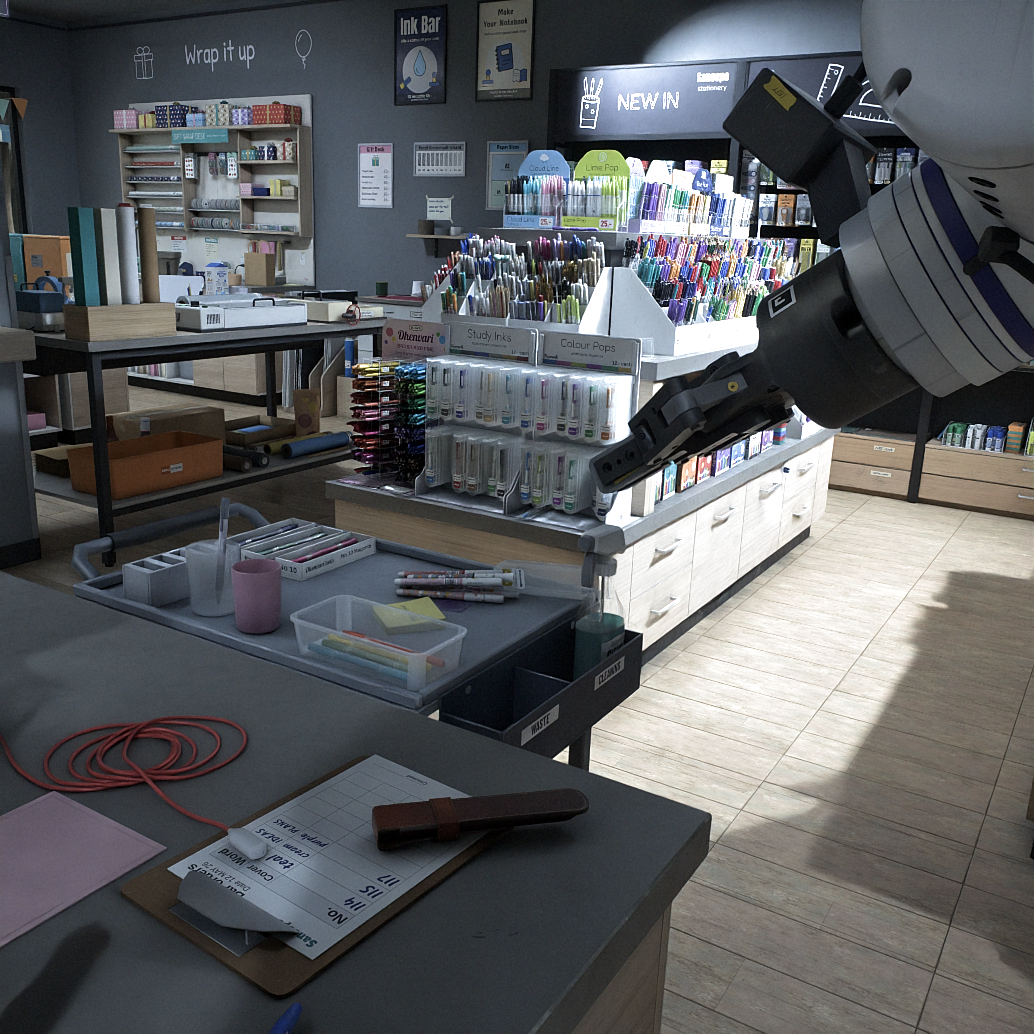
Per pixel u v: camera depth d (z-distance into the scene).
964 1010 1.844
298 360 7.305
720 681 3.188
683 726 2.884
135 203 8.763
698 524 3.339
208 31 7.958
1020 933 2.059
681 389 0.472
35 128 8.737
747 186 5.661
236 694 0.982
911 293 0.419
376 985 0.610
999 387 5.383
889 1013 1.830
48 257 5.922
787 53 5.698
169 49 8.222
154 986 0.603
